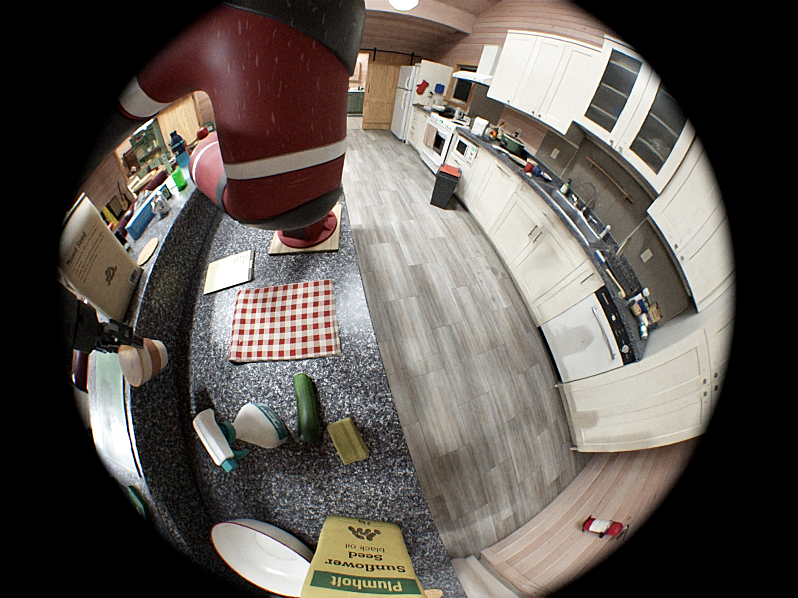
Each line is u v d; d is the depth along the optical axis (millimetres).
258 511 187
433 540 209
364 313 491
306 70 53
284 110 66
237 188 97
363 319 482
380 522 232
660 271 579
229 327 406
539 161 1515
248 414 249
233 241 543
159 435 140
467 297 1664
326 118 87
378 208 2093
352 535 170
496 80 1201
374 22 1150
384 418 373
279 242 551
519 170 1335
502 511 743
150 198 277
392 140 3406
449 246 1944
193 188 399
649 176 376
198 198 458
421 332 1448
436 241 1951
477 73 1360
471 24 933
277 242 550
